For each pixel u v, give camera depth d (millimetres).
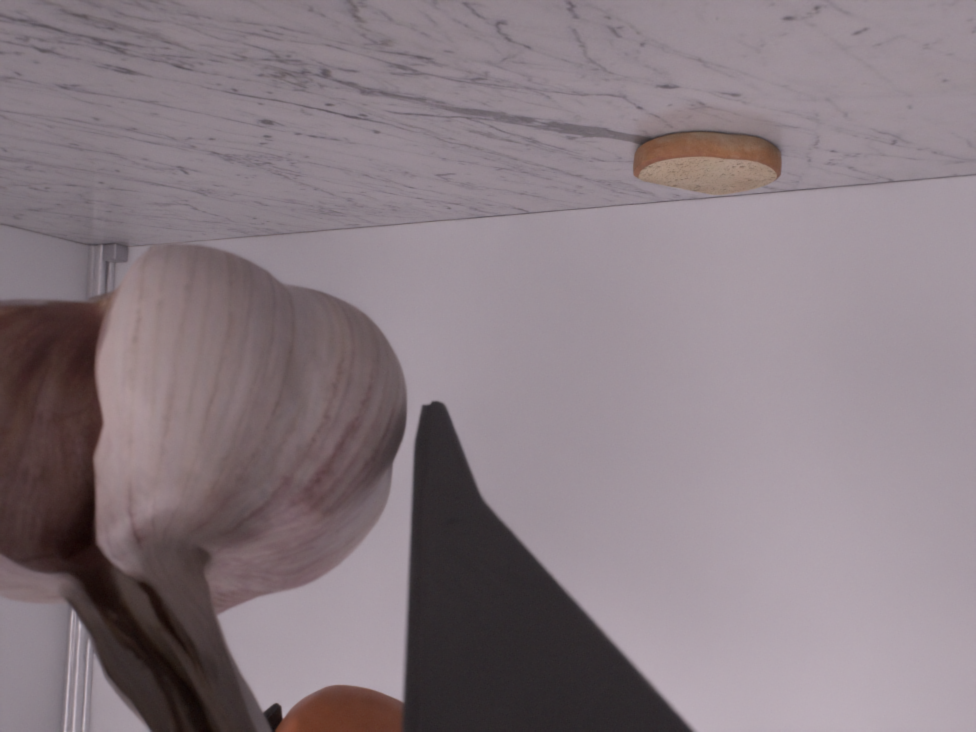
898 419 588
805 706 601
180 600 84
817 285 615
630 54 406
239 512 85
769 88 442
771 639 614
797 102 459
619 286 678
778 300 626
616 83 440
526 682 54
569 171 595
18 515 86
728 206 646
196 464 78
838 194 613
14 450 88
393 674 743
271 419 82
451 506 77
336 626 771
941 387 578
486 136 527
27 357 93
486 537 72
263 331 82
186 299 78
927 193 589
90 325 101
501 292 722
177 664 84
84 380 98
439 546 70
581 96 459
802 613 606
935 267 584
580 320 691
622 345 674
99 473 78
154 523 82
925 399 582
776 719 609
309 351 87
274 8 370
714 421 640
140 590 85
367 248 783
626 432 668
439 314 746
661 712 51
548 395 698
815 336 614
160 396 76
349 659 763
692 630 637
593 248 690
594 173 598
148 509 80
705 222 653
